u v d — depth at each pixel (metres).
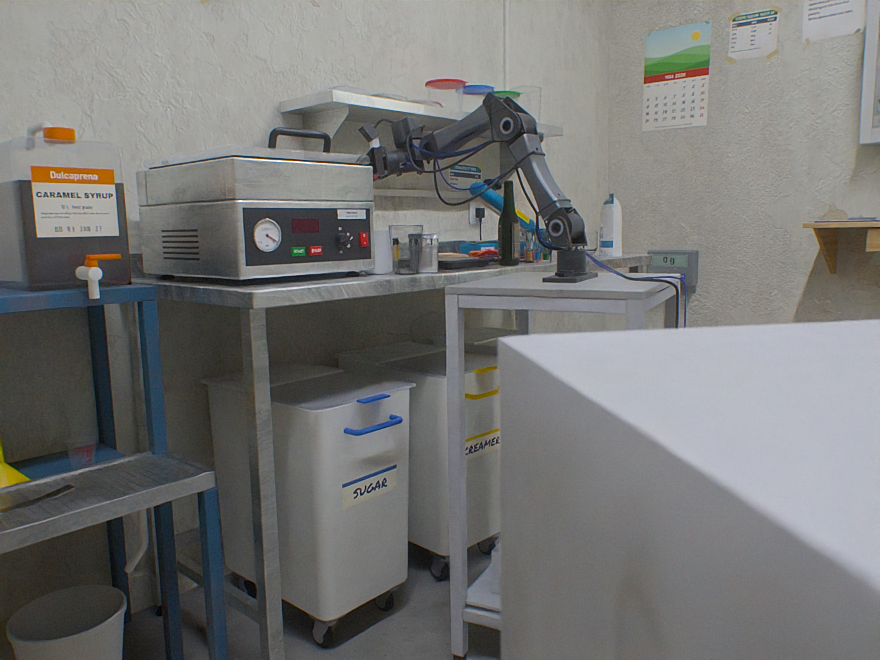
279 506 1.623
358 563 1.618
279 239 1.423
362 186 1.579
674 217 3.168
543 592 0.510
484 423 1.914
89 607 1.551
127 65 1.677
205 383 1.764
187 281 1.567
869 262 2.671
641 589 0.334
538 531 0.515
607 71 3.284
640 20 3.166
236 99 1.895
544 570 0.505
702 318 3.136
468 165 2.606
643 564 0.330
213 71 1.840
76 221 1.343
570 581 0.439
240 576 1.808
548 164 2.995
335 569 1.566
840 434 0.313
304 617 1.770
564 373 0.452
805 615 0.215
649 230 3.256
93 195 1.361
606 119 3.314
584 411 0.401
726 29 2.921
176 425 1.847
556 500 0.460
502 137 1.593
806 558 0.214
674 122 3.114
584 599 0.414
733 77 2.925
